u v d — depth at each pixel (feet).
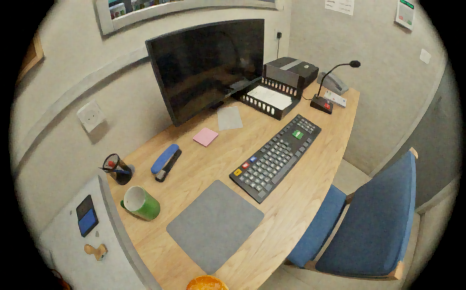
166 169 1.602
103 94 1.210
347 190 3.543
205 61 1.498
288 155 1.646
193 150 1.814
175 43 1.134
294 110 2.274
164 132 2.064
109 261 0.756
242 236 1.122
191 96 1.617
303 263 1.435
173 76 1.318
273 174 1.501
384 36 1.582
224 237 1.120
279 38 2.959
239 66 1.927
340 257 0.914
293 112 2.239
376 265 0.458
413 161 0.766
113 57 1.098
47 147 0.753
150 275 0.920
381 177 1.222
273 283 2.205
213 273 0.895
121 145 1.684
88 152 1.295
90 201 1.159
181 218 1.236
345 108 2.315
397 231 0.500
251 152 1.756
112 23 0.845
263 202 1.342
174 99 1.467
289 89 2.480
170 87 1.358
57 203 0.939
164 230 1.154
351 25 2.032
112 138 1.533
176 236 1.113
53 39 0.397
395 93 2.068
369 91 2.629
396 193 0.772
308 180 1.458
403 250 0.340
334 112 2.231
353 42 2.265
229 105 2.419
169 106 1.465
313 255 1.488
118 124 1.532
